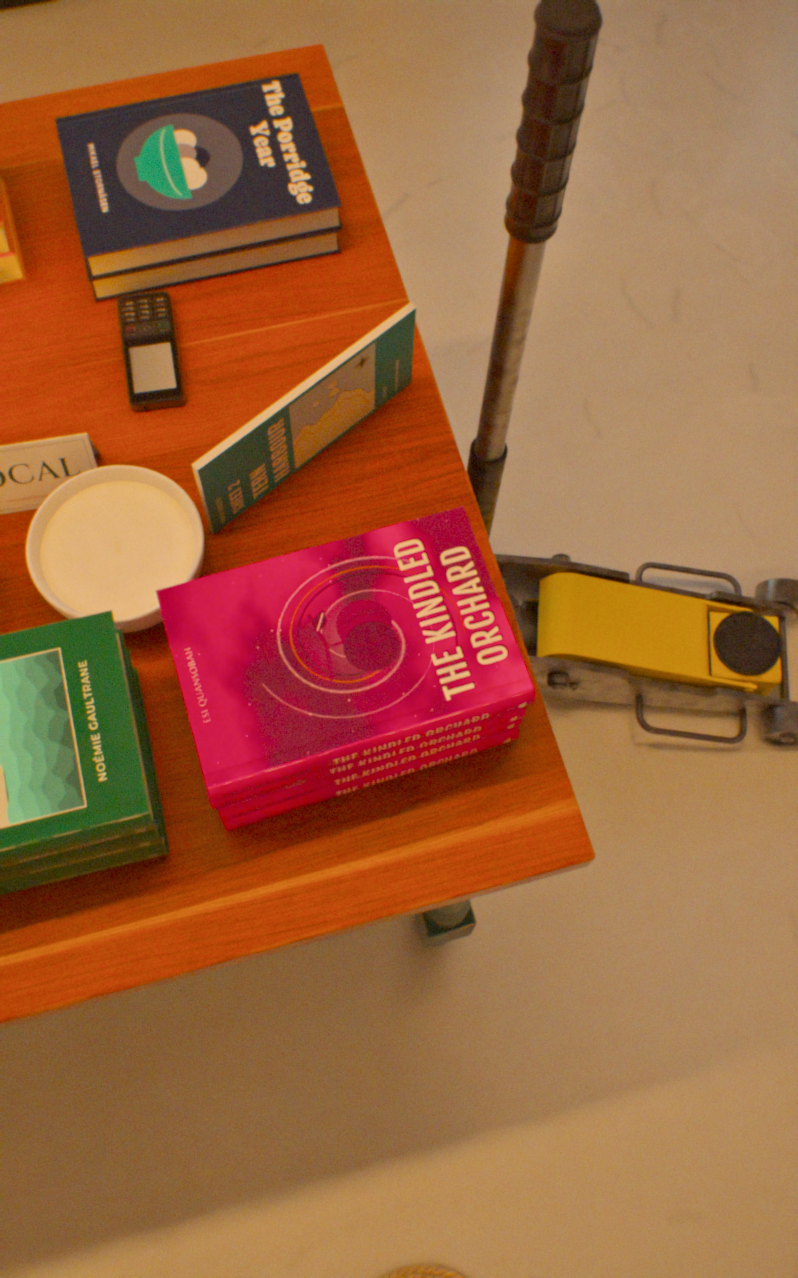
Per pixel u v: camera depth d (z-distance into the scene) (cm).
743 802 170.5
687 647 167.9
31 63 222.1
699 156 217.6
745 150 218.5
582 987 159.8
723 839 168.3
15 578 97.6
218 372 106.0
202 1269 145.3
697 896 165.0
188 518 93.8
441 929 138.7
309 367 106.5
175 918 87.3
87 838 78.7
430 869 89.3
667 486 190.3
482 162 215.4
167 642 95.8
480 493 131.0
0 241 104.5
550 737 93.6
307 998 158.2
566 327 201.8
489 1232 148.0
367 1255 146.5
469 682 82.4
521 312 102.3
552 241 208.9
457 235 208.8
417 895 88.5
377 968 160.0
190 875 88.6
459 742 88.2
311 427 98.1
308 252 110.8
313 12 229.1
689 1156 152.0
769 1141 153.0
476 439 123.9
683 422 195.1
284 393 105.3
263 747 80.1
